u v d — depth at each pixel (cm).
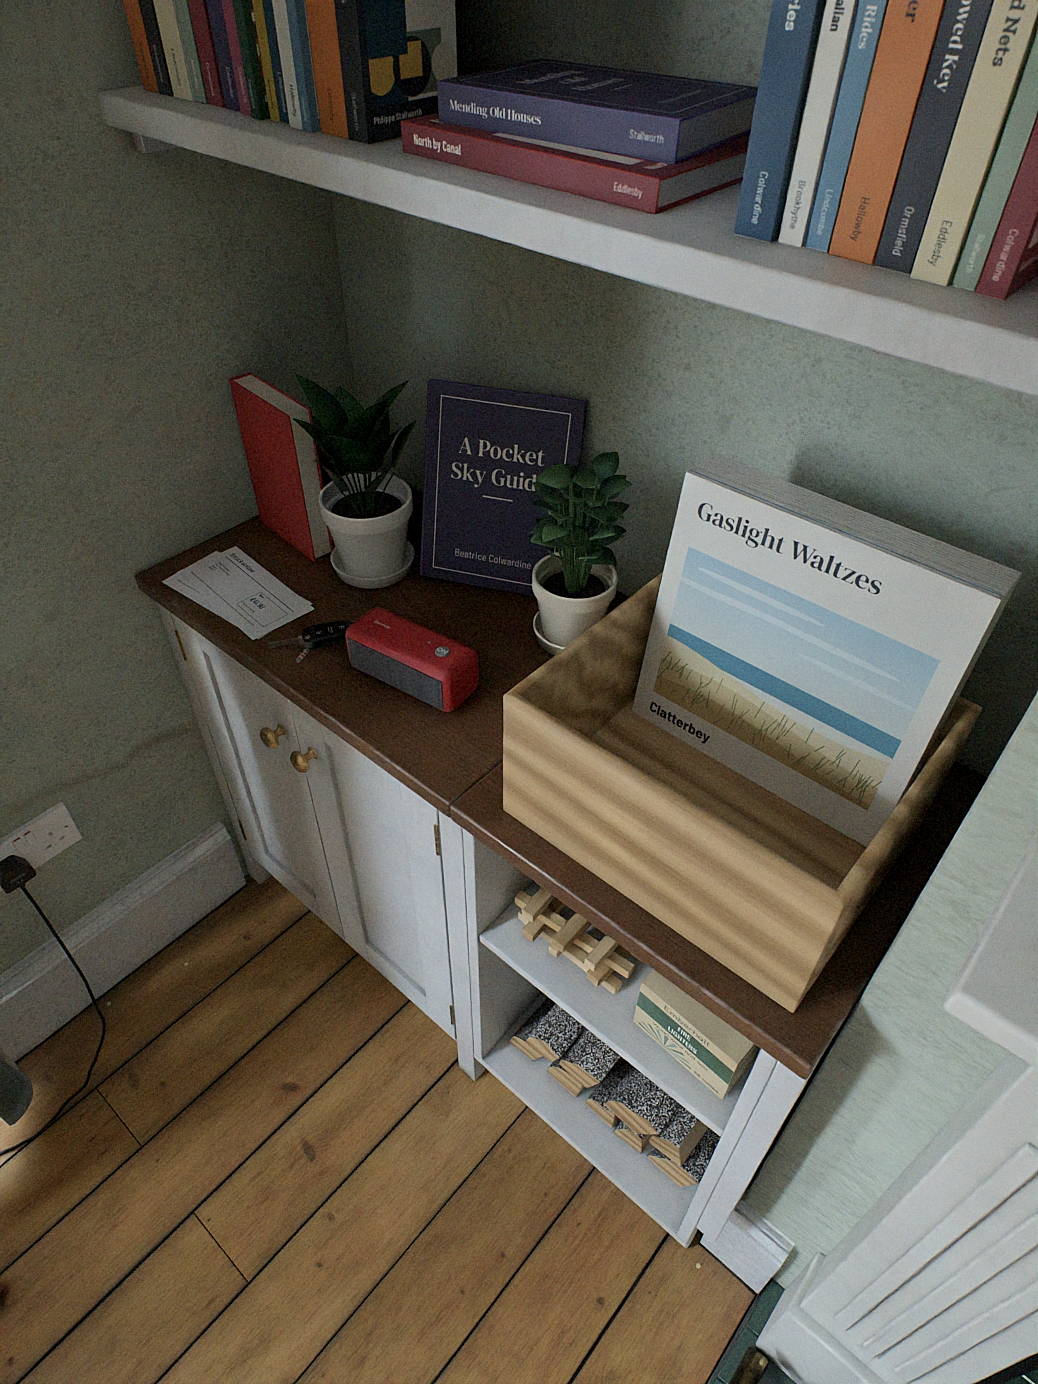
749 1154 97.8
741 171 72.6
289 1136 146.3
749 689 94.8
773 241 61.3
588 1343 126.4
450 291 119.5
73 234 102.1
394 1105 150.1
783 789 97.4
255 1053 156.3
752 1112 92.7
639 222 64.4
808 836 94.4
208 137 88.2
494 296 114.8
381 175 75.5
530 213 67.4
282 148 81.9
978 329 51.1
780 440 98.0
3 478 108.9
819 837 94.3
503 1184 141.4
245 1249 134.4
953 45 49.1
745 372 96.5
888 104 52.8
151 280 111.5
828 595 84.1
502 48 95.8
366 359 138.9
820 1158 102.2
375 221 122.0
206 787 162.1
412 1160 143.8
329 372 139.5
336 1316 128.4
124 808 149.2
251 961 169.3
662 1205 128.8
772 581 87.4
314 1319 128.1
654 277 63.2
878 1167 95.0
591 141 69.8
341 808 128.8
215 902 176.3
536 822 94.5
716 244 60.9
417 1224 137.1
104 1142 145.3
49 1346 125.4
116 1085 152.0
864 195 56.2
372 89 78.1
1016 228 51.2
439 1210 138.9
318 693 111.3
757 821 95.8
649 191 65.2
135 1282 131.1
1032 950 46.1
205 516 134.3
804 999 82.1
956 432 85.0
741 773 100.4
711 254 59.6
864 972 84.2
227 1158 143.7
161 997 163.8
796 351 91.5
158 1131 146.9
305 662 115.5
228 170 112.4
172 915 168.2
